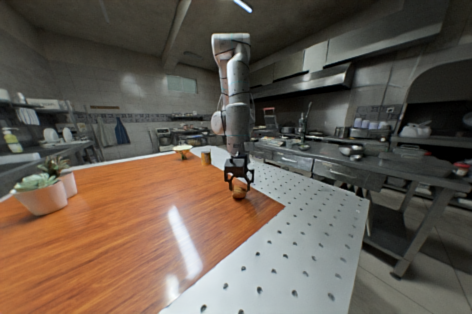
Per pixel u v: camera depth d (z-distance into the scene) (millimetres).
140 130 3963
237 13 2290
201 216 432
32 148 1576
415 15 1563
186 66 4392
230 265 283
